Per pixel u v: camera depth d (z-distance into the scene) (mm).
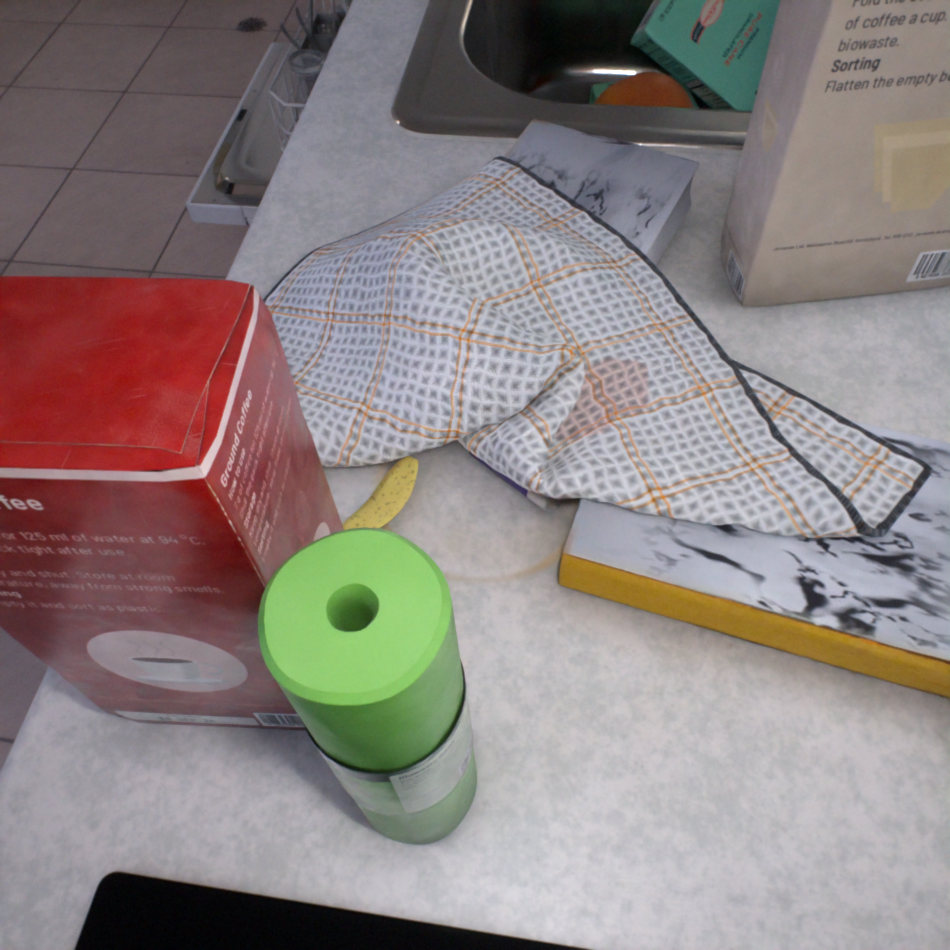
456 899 288
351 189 513
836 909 281
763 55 715
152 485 181
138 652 262
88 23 2457
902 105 349
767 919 280
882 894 283
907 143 365
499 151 528
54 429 184
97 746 323
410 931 279
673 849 294
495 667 334
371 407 377
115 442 181
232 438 192
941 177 382
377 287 390
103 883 291
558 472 339
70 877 297
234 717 313
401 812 251
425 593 188
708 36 703
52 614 242
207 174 1660
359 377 389
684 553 327
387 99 567
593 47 853
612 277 408
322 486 274
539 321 394
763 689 325
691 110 540
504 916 284
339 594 190
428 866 294
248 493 203
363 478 390
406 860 295
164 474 178
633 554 327
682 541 330
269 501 219
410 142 538
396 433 372
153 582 221
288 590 190
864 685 324
